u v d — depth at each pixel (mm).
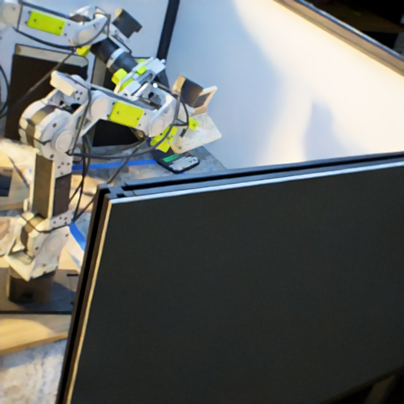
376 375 1309
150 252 655
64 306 1212
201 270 726
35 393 1058
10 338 1122
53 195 1087
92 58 2012
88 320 662
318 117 1600
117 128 1841
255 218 726
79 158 1757
